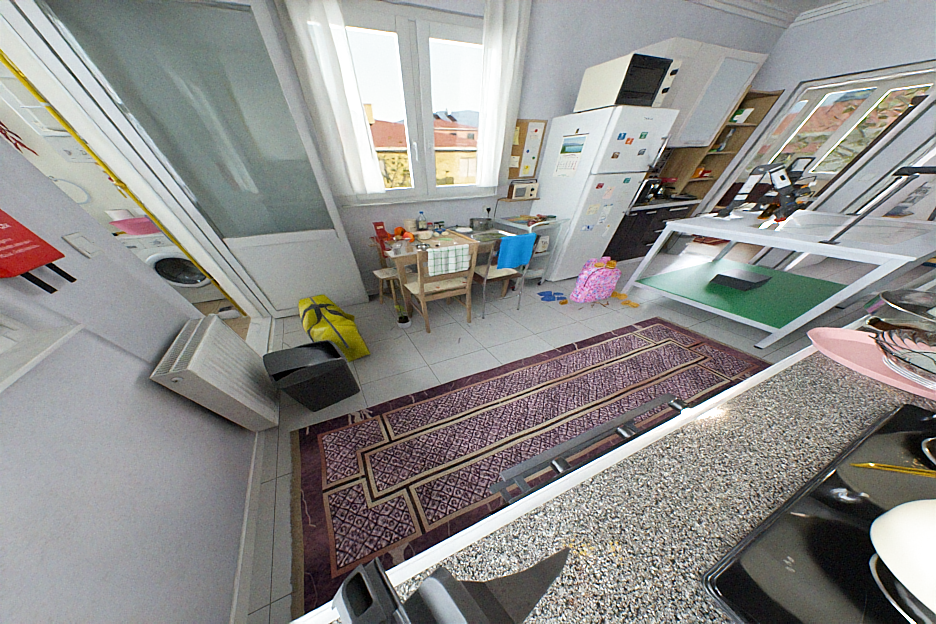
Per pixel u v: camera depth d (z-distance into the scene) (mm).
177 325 998
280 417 1342
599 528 314
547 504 337
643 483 356
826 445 397
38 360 501
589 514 327
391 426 1276
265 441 1226
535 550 298
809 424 428
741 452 391
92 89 1070
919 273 2741
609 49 1830
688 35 1967
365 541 888
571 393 1431
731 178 2856
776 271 2380
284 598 779
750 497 339
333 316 1765
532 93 1844
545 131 2078
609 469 373
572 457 1123
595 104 1721
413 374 1595
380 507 976
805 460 378
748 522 316
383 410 1360
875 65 1976
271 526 935
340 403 1413
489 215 2455
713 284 2169
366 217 2027
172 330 961
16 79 1098
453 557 294
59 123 1214
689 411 455
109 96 1105
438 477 1064
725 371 1551
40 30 942
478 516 944
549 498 343
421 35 1432
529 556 293
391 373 1606
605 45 1803
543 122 2008
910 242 1330
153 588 567
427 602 86
